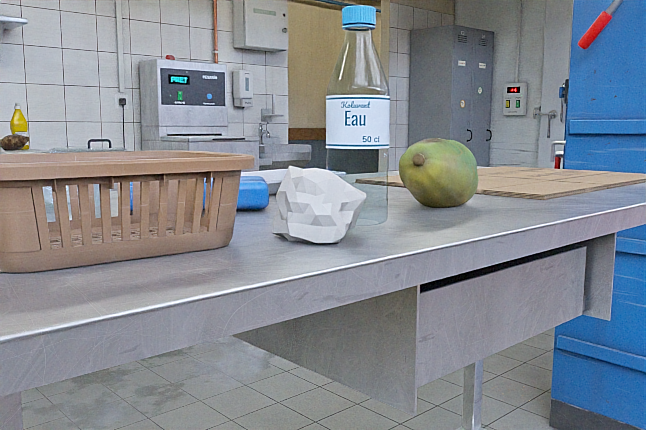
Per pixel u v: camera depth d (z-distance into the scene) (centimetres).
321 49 638.0
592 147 184.5
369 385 66.4
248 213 70.5
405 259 49.3
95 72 352.9
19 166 38.7
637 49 172.7
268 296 40.1
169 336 35.5
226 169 47.5
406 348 62.0
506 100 534.6
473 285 73.0
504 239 59.1
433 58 516.5
